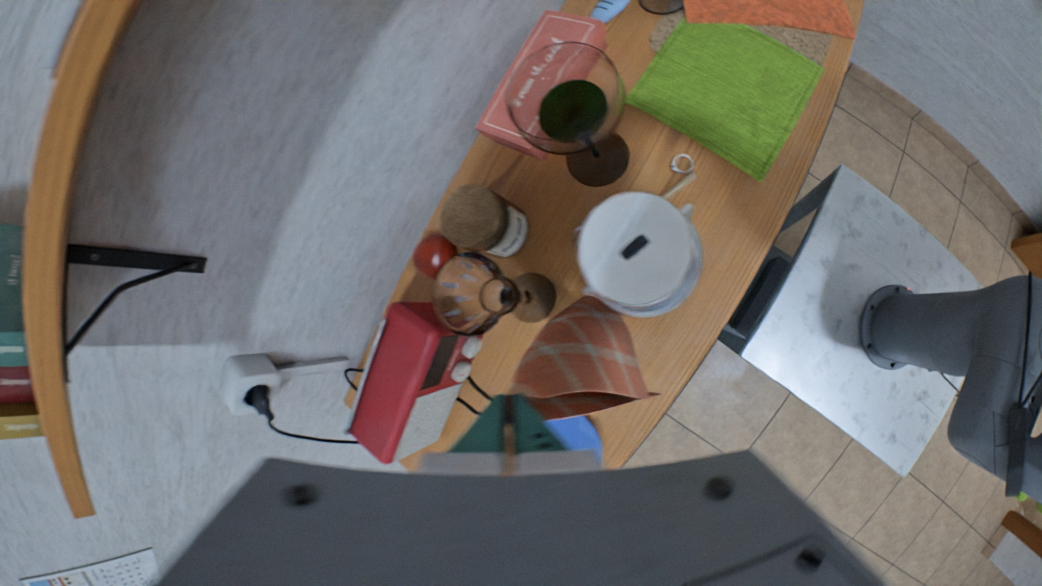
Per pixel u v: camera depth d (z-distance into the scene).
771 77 0.358
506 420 0.126
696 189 0.401
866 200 0.392
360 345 0.596
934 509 0.691
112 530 0.244
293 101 0.288
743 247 0.379
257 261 0.351
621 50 0.439
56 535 0.145
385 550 0.053
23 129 0.078
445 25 0.371
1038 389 0.086
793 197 0.356
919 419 0.336
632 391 0.254
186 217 0.254
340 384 0.602
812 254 0.428
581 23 0.405
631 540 0.056
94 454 0.216
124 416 0.252
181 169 0.228
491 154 0.507
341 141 0.363
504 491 0.072
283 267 0.386
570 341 0.229
